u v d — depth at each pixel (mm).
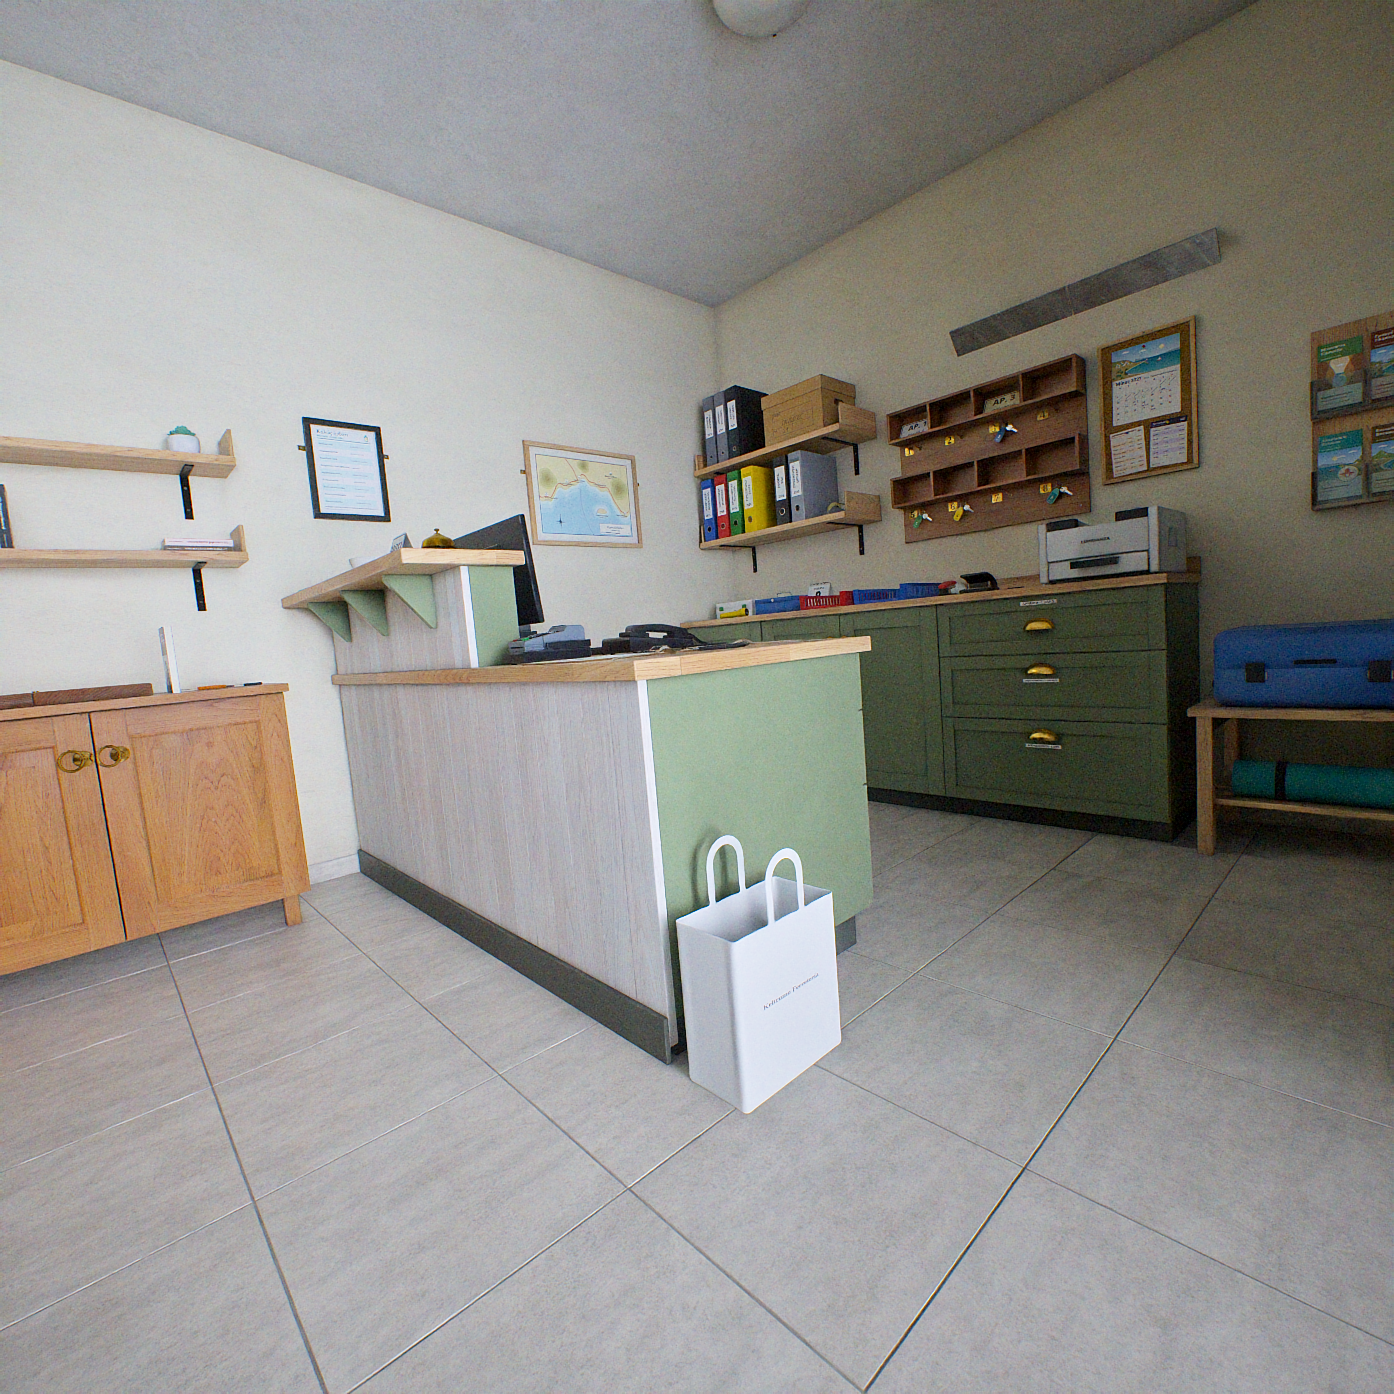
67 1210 1009
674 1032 1273
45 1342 801
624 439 3422
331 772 2532
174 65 1982
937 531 3020
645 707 1217
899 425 3076
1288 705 1904
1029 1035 1261
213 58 1973
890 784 2857
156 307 2157
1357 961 1404
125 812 1790
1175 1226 844
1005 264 2687
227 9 1826
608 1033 1384
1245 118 2110
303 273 2441
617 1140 1080
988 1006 1367
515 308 3009
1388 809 1825
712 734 1329
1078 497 2591
